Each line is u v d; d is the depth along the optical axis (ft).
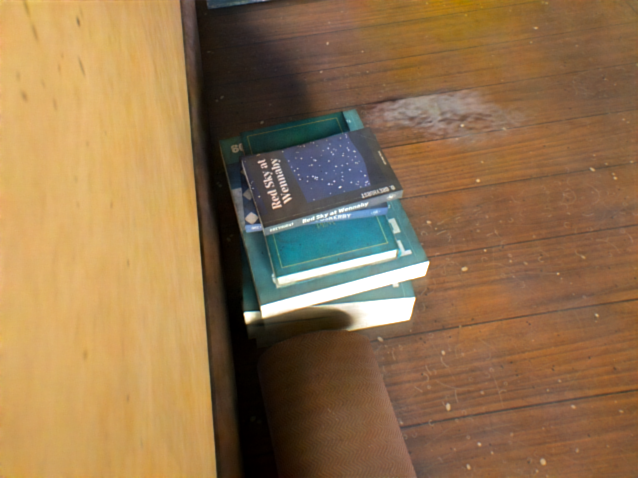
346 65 3.944
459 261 2.978
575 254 2.975
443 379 2.620
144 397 1.093
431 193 3.248
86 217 0.882
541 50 3.935
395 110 3.658
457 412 2.534
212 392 2.158
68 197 0.810
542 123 3.530
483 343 2.712
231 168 2.849
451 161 3.382
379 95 3.749
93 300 0.857
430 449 2.452
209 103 3.782
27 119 0.700
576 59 3.863
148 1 2.063
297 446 2.167
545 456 2.423
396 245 2.435
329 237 2.473
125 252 1.105
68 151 0.842
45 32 0.823
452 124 3.561
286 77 3.899
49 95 0.796
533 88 3.717
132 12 1.651
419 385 2.609
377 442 2.147
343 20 4.249
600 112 3.563
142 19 1.834
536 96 3.672
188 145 2.740
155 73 1.943
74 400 0.723
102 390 0.841
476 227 3.098
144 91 1.642
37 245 0.672
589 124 3.507
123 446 0.911
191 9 3.829
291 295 2.413
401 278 2.534
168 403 1.317
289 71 3.935
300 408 2.228
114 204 1.074
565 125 3.512
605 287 2.860
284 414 2.254
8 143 0.633
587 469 2.392
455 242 3.047
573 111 3.578
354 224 2.508
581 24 4.078
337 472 2.070
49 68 0.815
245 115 3.697
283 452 2.211
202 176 2.849
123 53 1.405
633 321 2.753
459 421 2.512
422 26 4.159
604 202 3.161
